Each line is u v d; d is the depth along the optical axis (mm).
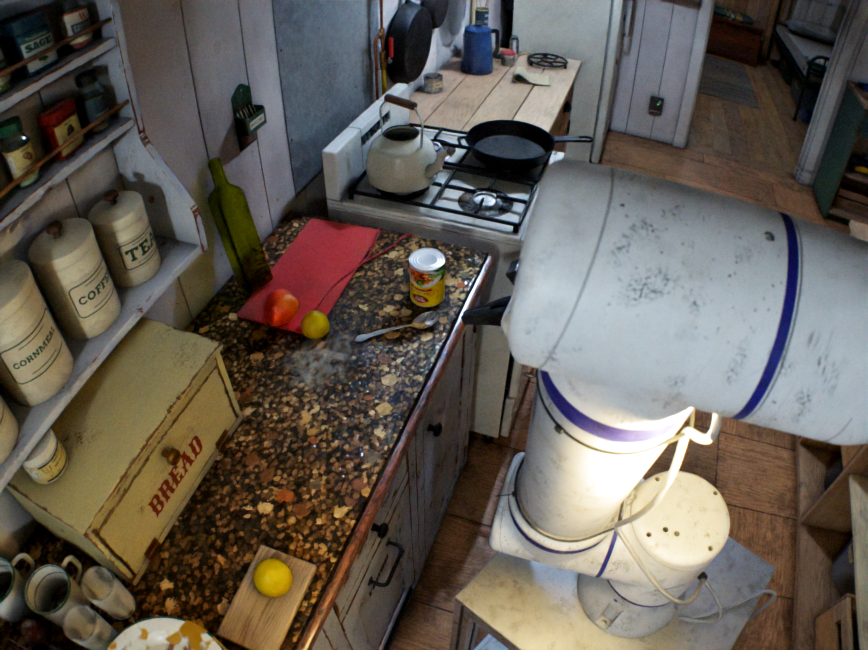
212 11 1025
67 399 761
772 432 2159
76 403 855
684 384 320
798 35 5058
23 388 712
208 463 1006
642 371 324
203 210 1218
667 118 3733
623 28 3235
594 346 324
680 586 800
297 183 1570
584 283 310
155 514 874
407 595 1663
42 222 802
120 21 731
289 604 833
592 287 309
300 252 1437
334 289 1341
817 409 294
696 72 3412
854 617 1440
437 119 1996
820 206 3371
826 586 1593
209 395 966
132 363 918
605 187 320
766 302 285
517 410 2258
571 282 312
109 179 925
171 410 857
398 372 1177
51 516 719
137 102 834
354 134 1579
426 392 1171
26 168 685
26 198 684
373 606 1319
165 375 901
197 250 993
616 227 307
